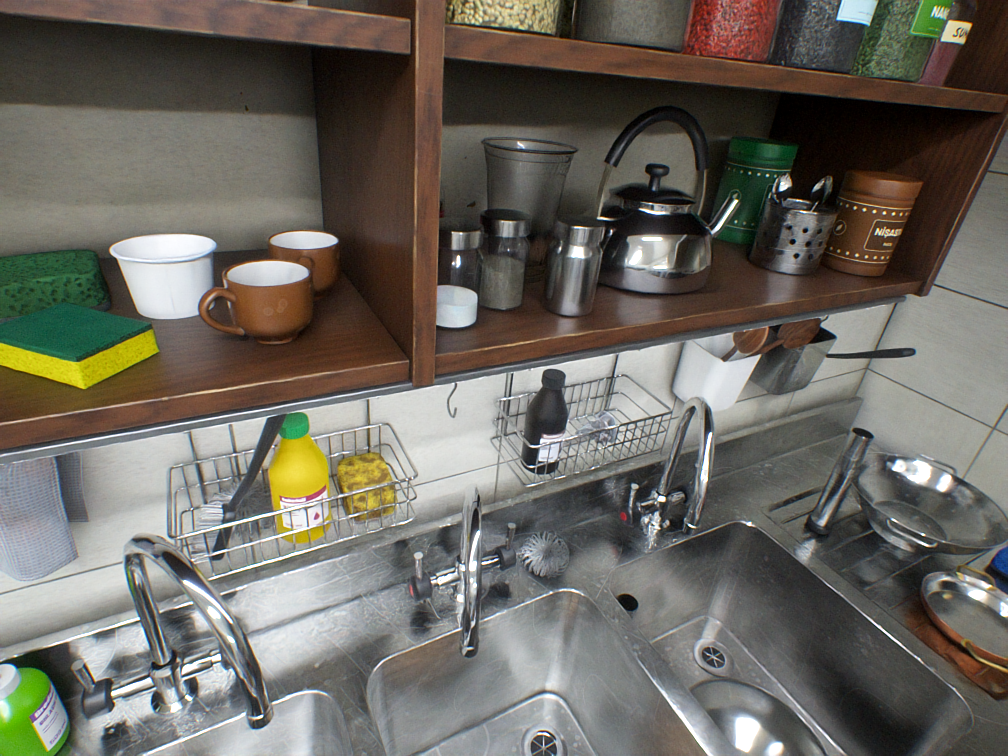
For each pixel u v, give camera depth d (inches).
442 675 35.18
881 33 21.64
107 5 10.08
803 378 44.12
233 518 25.03
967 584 39.99
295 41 11.64
